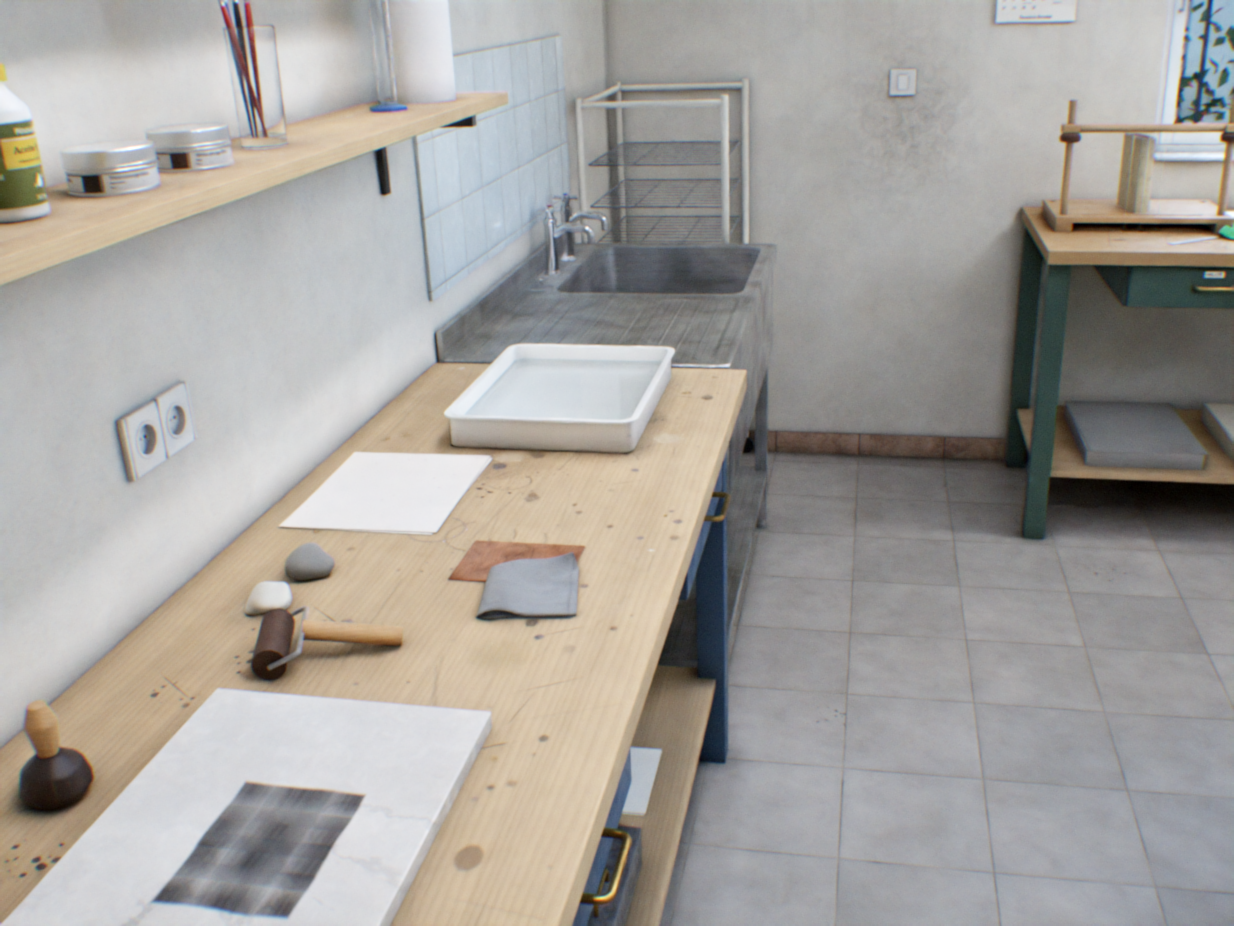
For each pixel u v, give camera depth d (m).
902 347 4.191
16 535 1.288
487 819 1.132
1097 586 3.369
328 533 1.748
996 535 3.699
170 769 1.189
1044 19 3.706
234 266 1.718
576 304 2.964
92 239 1.053
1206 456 3.650
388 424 2.177
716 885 2.317
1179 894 2.234
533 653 1.412
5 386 1.262
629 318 2.822
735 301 2.930
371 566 1.642
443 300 2.575
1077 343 4.067
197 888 1.026
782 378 4.320
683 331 2.700
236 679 1.382
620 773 1.247
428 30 2.031
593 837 1.126
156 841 1.087
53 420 1.341
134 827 1.106
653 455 1.985
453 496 1.849
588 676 1.361
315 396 1.991
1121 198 3.616
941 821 2.464
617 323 2.785
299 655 1.427
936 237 4.029
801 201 4.073
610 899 1.165
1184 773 2.572
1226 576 3.390
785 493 4.063
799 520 3.858
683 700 2.527
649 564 1.616
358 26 2.094
